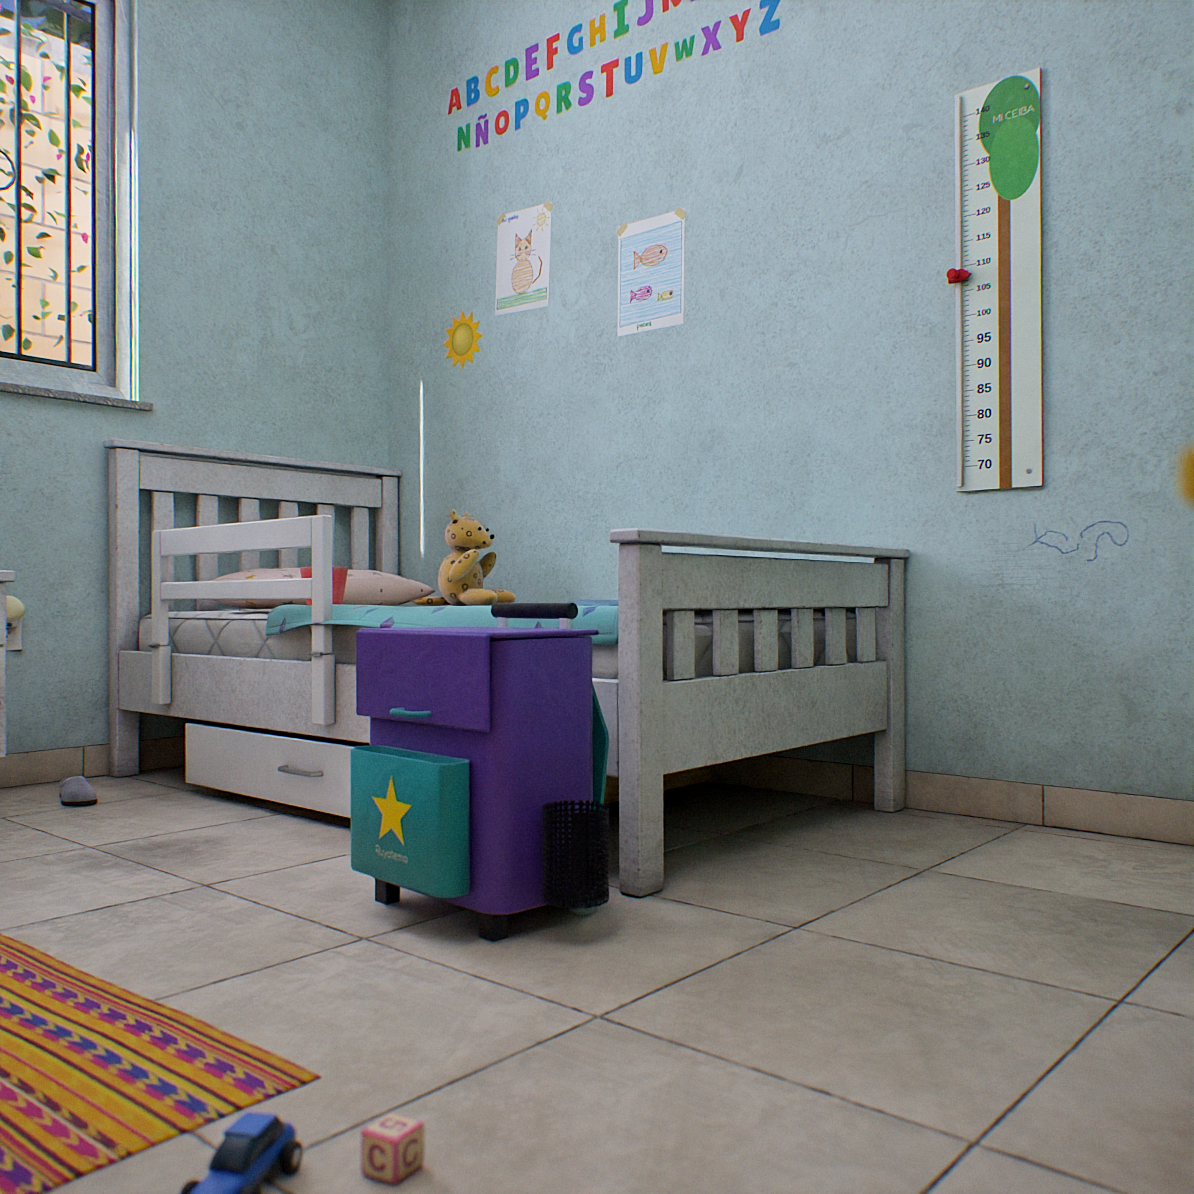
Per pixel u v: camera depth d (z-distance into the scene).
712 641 1.793
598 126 2.796
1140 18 1.942
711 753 1.716
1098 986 1.203
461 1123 0.893
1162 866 1.741
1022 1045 1.046
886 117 2.266
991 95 2.111
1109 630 1.974
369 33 3.326
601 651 1.662
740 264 2.506
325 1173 0.816
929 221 2.203
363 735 2.002
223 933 1.408
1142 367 1.939
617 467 2.752
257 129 3.031
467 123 3.130
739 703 1.777
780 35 2.437
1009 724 2.094
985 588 2.126
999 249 2.100
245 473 2.928
